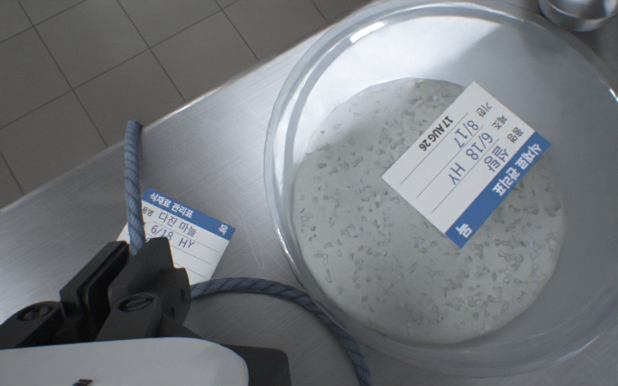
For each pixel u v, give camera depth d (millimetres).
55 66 1194
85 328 147
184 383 90
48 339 137
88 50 1210
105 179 230
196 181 231
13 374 96
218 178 232
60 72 1190
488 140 153
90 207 226
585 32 264
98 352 103
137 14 1244
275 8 1266
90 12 1240
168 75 1200
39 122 1152
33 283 215
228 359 99
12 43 1206
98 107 1169
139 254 165
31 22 1225
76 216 224
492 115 156
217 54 1222
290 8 1268
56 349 107
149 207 226
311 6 1273
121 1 1253
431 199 147
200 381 91
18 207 224
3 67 1187
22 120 1151
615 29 265
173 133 238
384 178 148
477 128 154
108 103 1173
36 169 1120
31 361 102
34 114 1157
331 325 211
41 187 228
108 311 158
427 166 150
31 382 93
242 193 231
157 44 1223
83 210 225
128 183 187
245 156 236
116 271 167
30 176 1115
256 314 216
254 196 230
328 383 209
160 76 1198
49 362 100
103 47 1214
